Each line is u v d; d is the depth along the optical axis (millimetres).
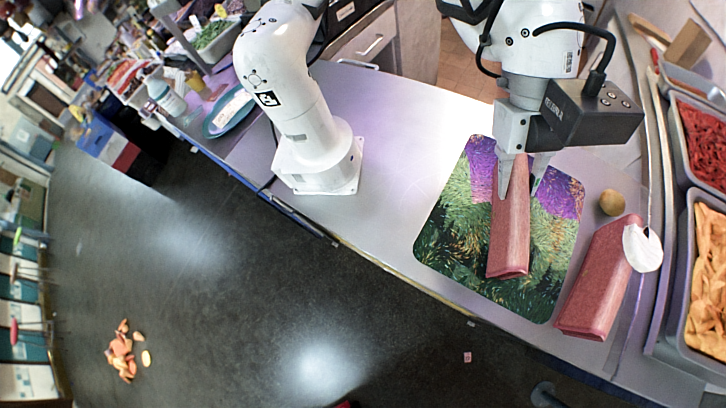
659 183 301
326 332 1154
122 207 1900
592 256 273
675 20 385
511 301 300
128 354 1256
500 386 901
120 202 1944
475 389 922
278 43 189
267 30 181
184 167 1855
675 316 184
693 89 282
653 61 412
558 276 297
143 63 1102
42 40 2860
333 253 1311
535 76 160
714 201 180
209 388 1102
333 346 1120
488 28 140
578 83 122
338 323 1163
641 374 199
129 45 1416
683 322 157
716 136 193
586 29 93
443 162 404
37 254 2002
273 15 189
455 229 356
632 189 314
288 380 1079
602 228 282
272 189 446
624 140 117
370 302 1178
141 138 2013
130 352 1261
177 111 633
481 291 315
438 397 940
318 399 1021
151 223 1694
